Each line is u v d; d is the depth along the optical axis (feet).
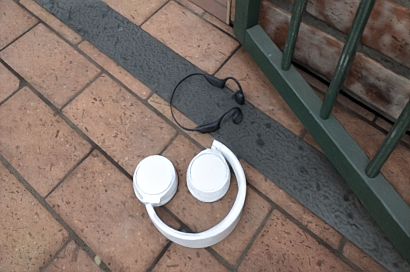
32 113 2.299
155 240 1.894
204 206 1.992
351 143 1.807
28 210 1.974
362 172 1.726
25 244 1.879
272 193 2.033
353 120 2.289
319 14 2.168
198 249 1.873
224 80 2.329
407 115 1.383
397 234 1.634
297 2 1.727
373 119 2.302
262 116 2.301
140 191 1.927
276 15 2.383
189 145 2.190
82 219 1.949
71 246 1.878
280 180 2.076
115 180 2.067
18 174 2.090
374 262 1.848
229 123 2.272
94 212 1.970
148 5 2.825
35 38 2.634
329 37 2.219
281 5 2.330
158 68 2.499
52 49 2.581
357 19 1.433
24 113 2.299
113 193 2.026
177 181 2.028
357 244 1.896
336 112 2.319
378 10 1.917
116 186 2.048
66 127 2.248
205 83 2.434
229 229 1.841
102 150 2.175
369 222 1.954
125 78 2.451
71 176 2.078
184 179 2.074
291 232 1.922
